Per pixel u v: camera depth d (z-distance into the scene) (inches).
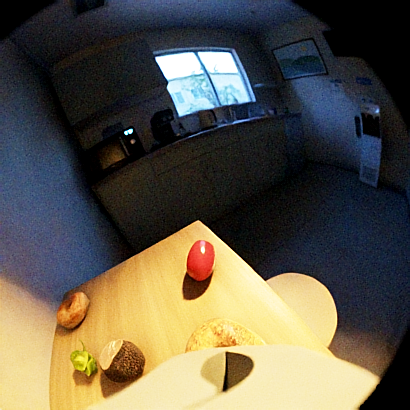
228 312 6.43
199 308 7.27
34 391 2.78
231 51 41.54
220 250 10.03
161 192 46.94
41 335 7.38
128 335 7.22
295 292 13.36
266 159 53.59
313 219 38.11
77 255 20.39
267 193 61.98
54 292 12.12
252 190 61.72
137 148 42.25
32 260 11.01
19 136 12.27
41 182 17.24
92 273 22.08
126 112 48.24
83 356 5.34
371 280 12.74
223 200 55.91
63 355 6.56
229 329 4.81
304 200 46.95
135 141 40.32
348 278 18.63
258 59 43.62
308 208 42.84
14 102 9.46
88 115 35.81
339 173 46.63
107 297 10.43
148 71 33.61
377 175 20.46
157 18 19.36
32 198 14.19
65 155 30.06
